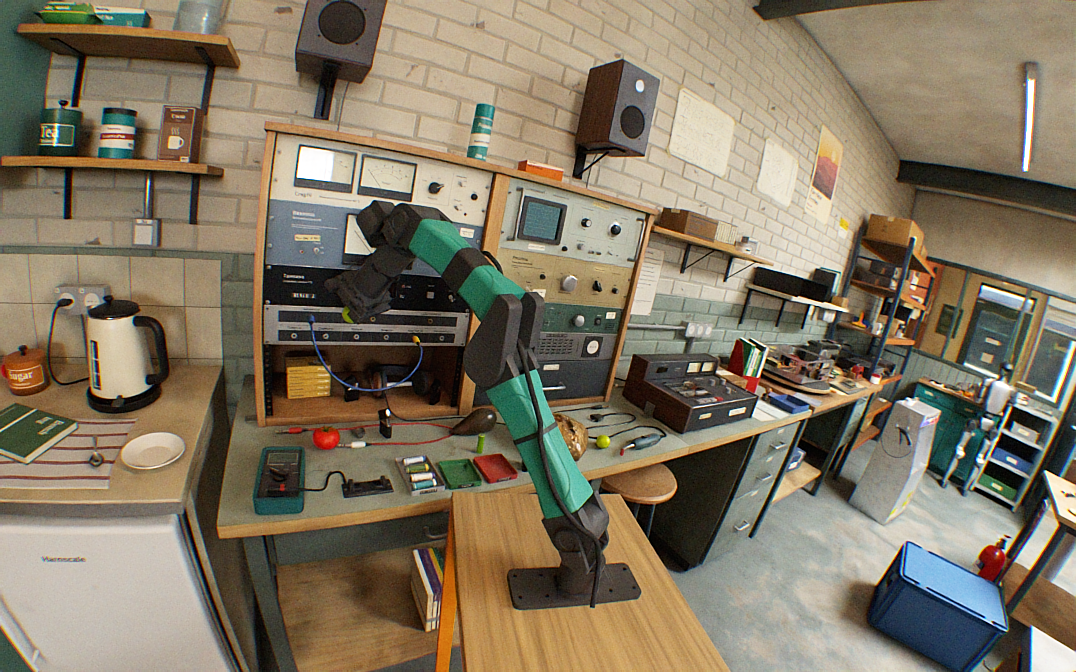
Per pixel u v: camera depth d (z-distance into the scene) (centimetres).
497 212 97.1
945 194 342.6
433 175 87.4
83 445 52.6
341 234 81.2
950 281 598.5
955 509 253.8
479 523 66.7
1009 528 225.5
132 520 49.9
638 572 61.7
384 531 75.2
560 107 128.8
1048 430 253.3
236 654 71.7
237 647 71.5
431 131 110.4
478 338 52.7
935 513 246.4
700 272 194.1
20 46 38.2
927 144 256.4
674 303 190.9
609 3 123.2
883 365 311.2
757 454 156.6
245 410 87.0
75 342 73.3
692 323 196.2
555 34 118.0
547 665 43.2
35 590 38.0
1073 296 235.7
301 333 83.1
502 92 116.7
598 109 117.6
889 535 216.4
